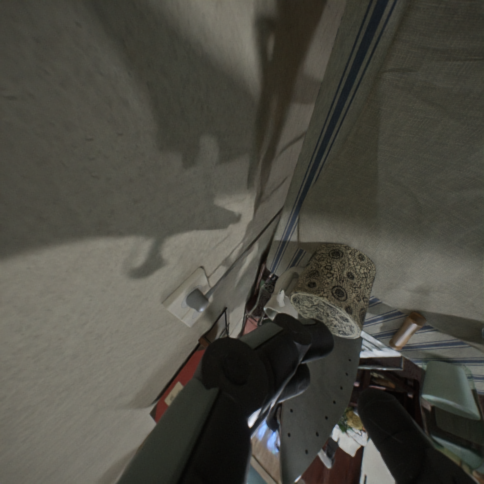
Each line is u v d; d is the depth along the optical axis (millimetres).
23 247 99
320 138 144
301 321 73
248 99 193
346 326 161
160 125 128
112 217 132
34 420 166
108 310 175
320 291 160
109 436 338
